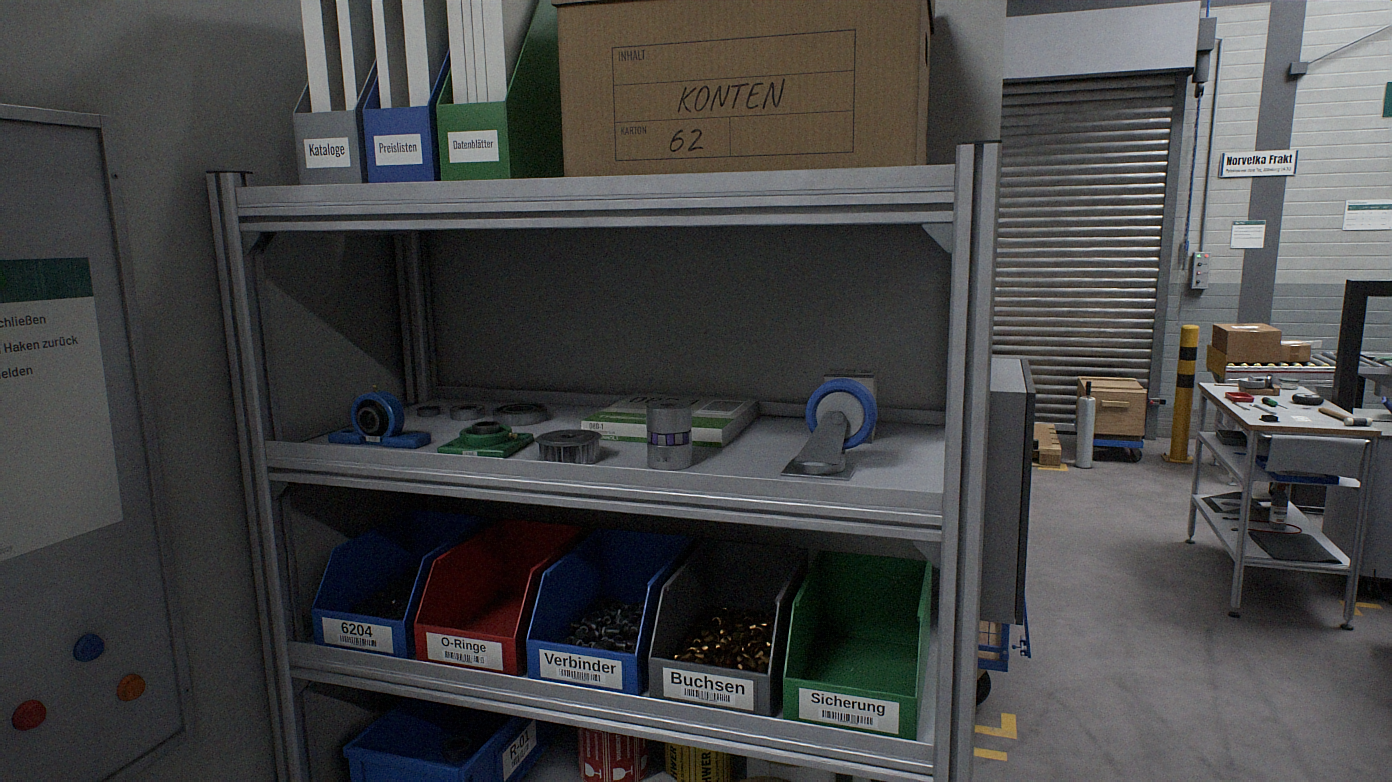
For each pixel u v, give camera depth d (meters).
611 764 1.337
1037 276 7.165
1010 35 6.700
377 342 1.444
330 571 1.243
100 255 0.976
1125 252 6.934
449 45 1.117
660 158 0.948
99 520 0.988
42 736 0.940
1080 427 6.349
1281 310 6.772
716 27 0.907
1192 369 6.375
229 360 1.134
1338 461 3.747
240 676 1.206
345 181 1.115
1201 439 4.727
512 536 1.359
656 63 0.931
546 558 1.196
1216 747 3.072
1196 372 7.030
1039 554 4.800
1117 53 6.506
